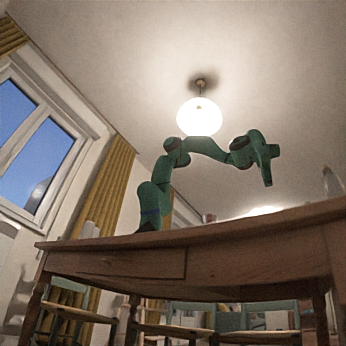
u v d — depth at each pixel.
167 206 1.021
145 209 0.916
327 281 0.513
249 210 3.867
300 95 1.851
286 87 1.811
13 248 1.207
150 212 0.901
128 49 1.673
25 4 1.255
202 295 0.612
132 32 1.542
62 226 1.650
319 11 1.183
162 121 2.349
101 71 1.865
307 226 0.351
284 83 1.781
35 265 1.320
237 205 3.746
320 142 2.306
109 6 1.352
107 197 2.041
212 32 1.498
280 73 1.706
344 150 2.342
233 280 0.367
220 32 1.489
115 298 1.912
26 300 1.156
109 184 2.070
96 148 2.280
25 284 1.196
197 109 1.583
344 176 2.766
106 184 2.078
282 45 1.489
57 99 1.819
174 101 2.114
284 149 2.492
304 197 3.345
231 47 1.584
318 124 2.096
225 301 0.957
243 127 2.298
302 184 3.047
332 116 1.971
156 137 2.564
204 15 1.388
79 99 2.027
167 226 2.832
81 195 1.935
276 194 3.343
